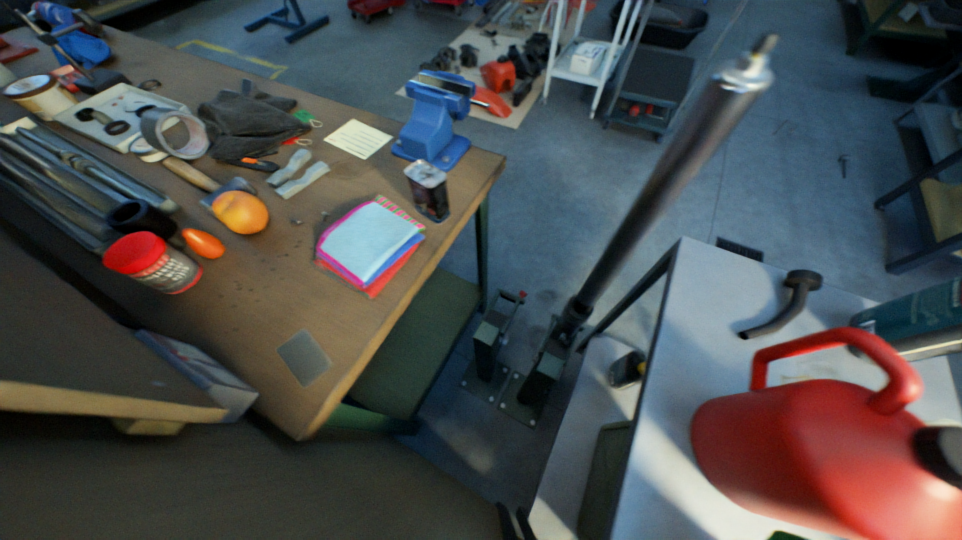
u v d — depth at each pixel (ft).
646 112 6.659
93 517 0.583
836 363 1.647
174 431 0.919
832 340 1.008
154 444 0.896
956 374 4.184
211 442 1.093
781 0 11.021
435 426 3.990
